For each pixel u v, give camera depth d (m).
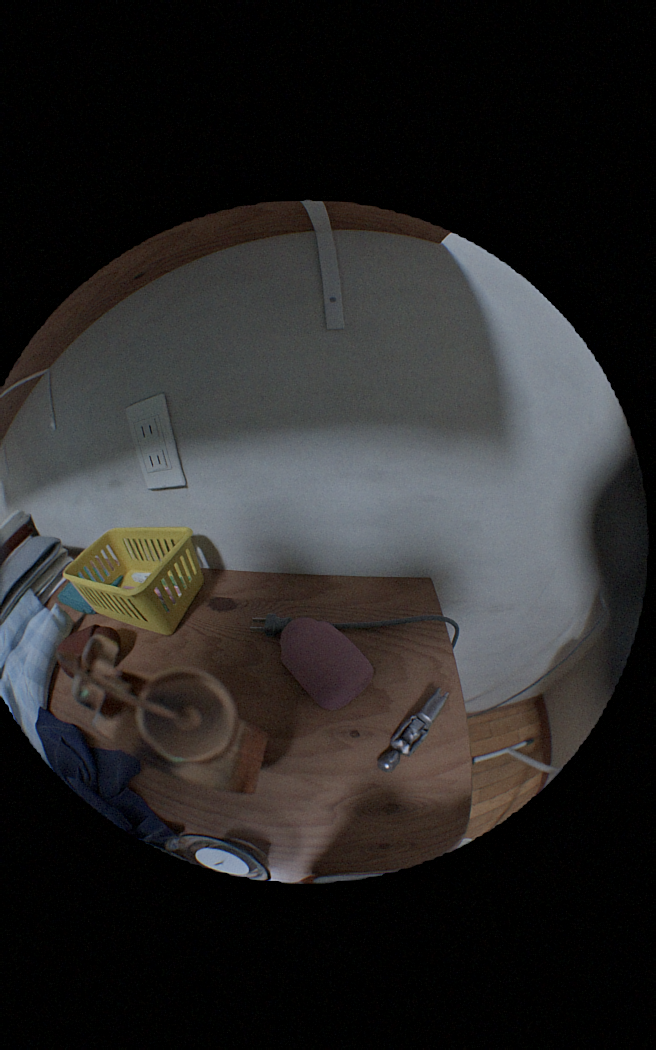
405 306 0.140
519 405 0.164
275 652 0.235
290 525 0.296
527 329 0.108
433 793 0.101
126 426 0.244
